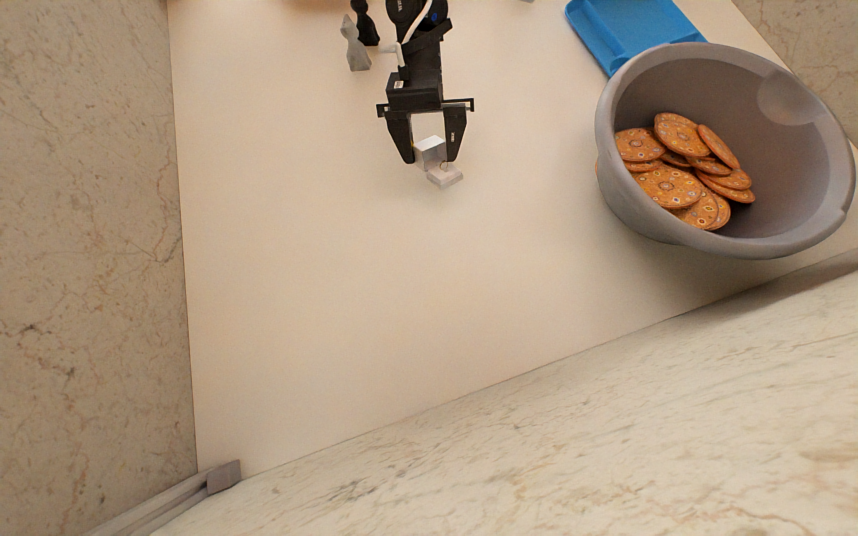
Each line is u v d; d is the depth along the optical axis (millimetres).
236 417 499
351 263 580
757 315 374
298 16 775
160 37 716
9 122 378
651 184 540
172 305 524
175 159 640
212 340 535
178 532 329
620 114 602
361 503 240
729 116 597
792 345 250
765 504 115
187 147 653
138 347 446
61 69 463
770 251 421
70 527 321
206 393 509
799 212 479
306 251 586
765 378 211
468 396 499
